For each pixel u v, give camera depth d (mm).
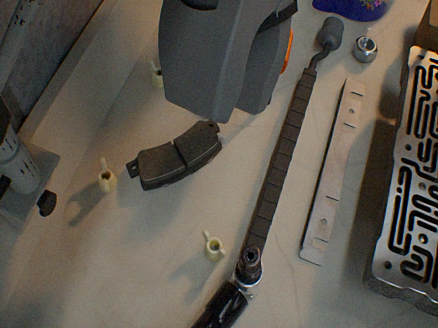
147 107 531
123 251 450
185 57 333
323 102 531
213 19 312
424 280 370
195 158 479
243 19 303
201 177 487
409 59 475
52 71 432
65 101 430
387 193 408
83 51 440
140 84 548
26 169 342
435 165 416
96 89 484
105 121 523
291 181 483
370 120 518
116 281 436
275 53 350
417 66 472
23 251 430
